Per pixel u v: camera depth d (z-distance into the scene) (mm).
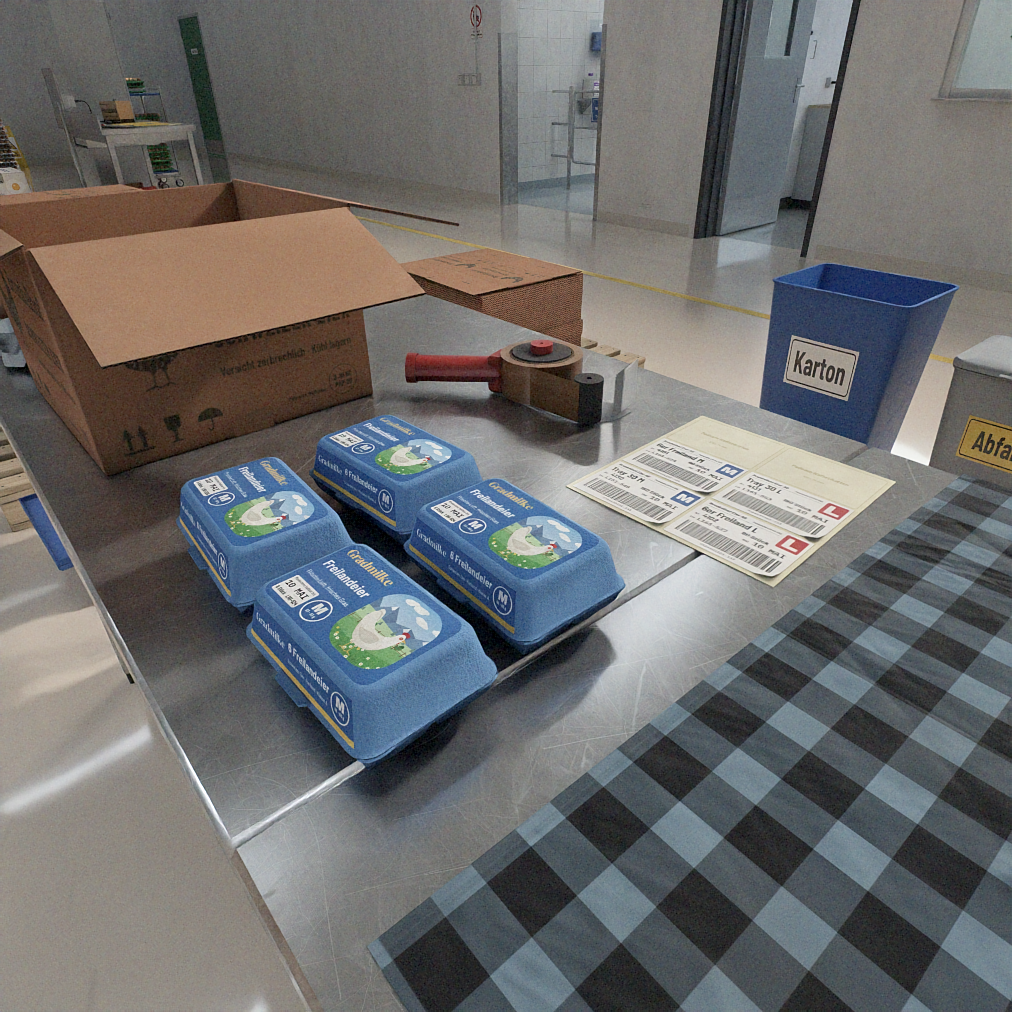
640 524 627
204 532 520
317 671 393
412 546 533
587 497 668
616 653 488
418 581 561
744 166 5594
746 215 5886
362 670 381
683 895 343
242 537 493
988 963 315
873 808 382
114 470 718
